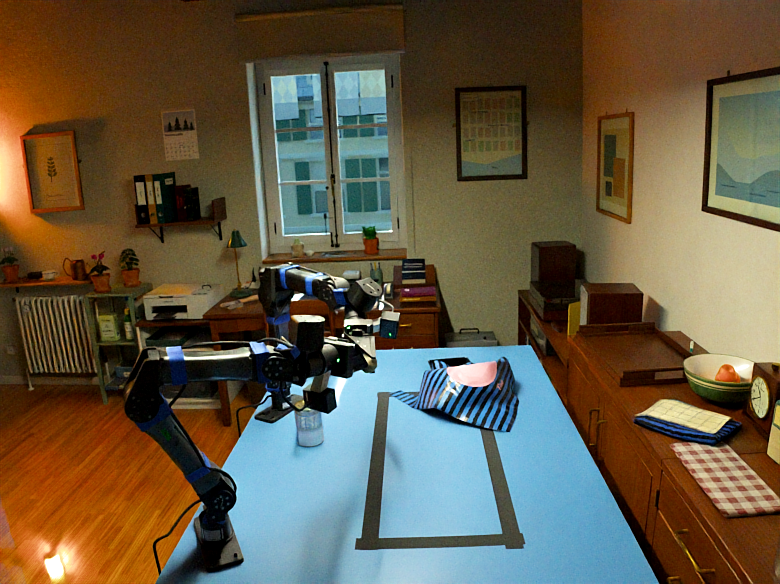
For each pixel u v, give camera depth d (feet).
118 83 12.493
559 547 3.695
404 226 13.706
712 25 6.429
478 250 13.031
